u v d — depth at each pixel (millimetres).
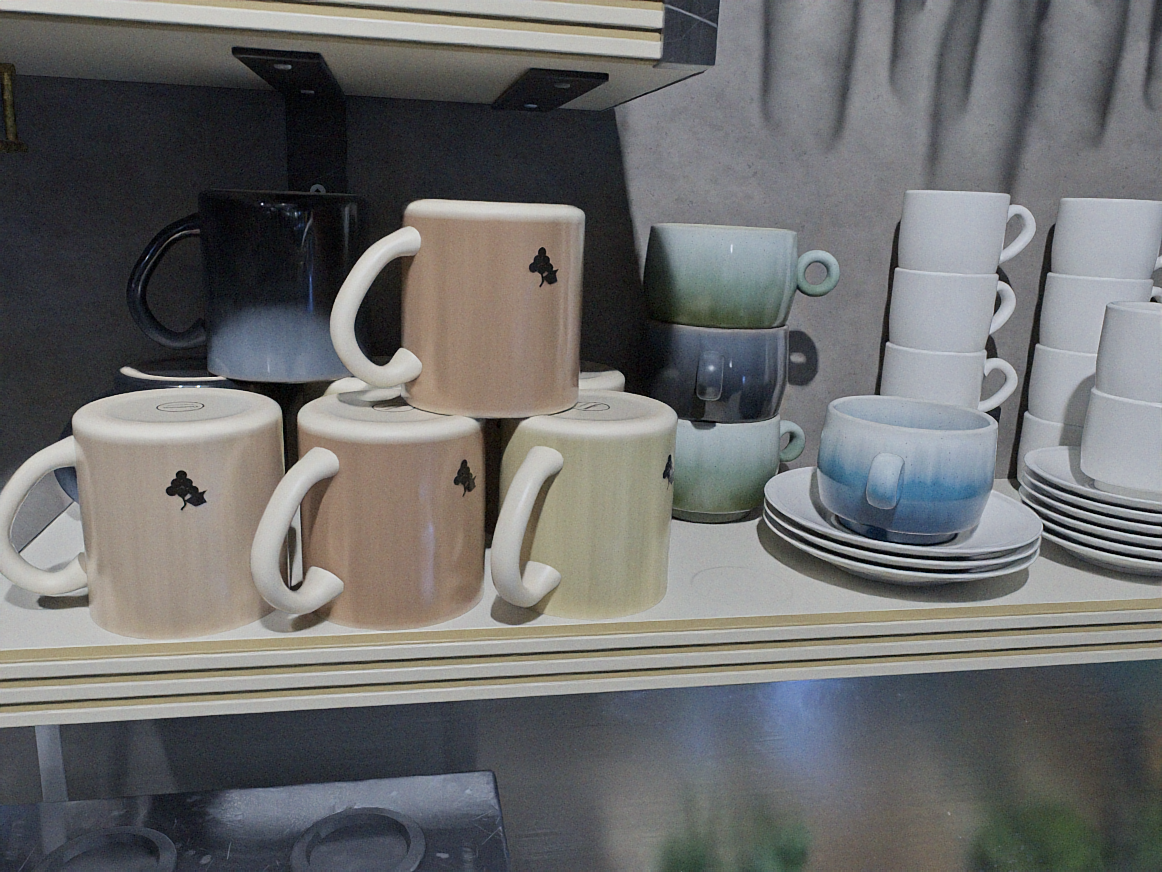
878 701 716
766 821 725
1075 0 607
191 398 428
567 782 682
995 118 617
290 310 458
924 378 581
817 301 627
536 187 573
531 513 425
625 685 424
